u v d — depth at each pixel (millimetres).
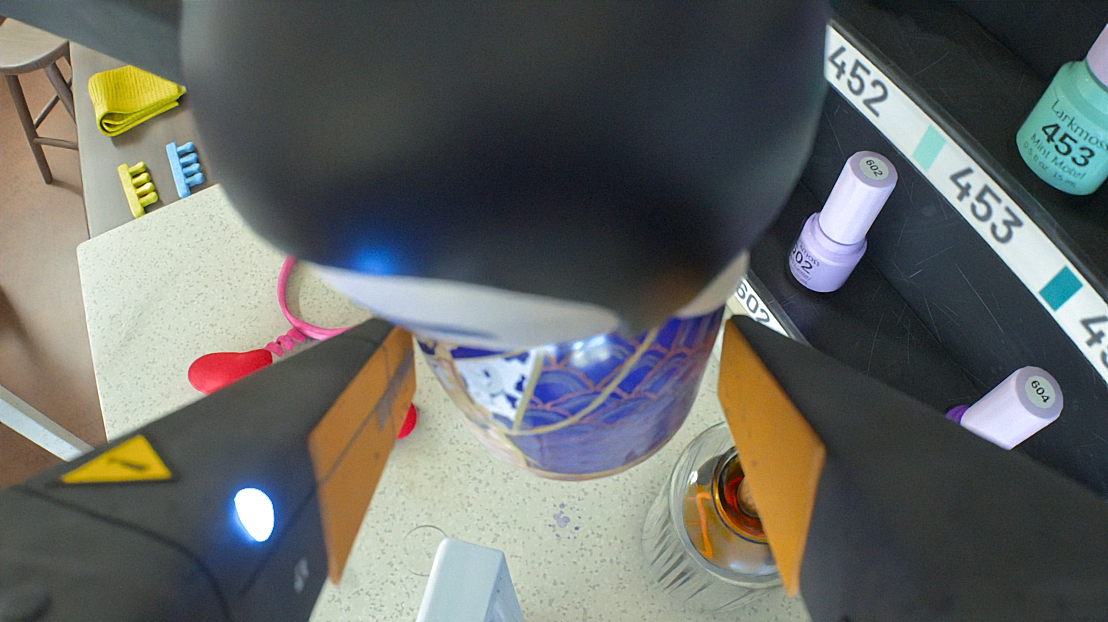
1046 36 195
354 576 429
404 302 66
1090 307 151
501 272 55
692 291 67
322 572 89
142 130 831
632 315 65
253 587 68
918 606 57
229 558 64
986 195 170
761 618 414
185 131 828
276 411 90
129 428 479
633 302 62
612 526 446
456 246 53
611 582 427
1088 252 167
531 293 57
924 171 187
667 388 119
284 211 56
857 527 72
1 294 1598
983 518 64
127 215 760
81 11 119
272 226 59
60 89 1487
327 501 89
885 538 66
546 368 109
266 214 58
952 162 176
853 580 71
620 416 119
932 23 215
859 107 200
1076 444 244
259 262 554
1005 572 55
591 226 53
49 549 57
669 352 113
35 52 1415
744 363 120
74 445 958
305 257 60
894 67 185
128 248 563
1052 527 61
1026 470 72
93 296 538
